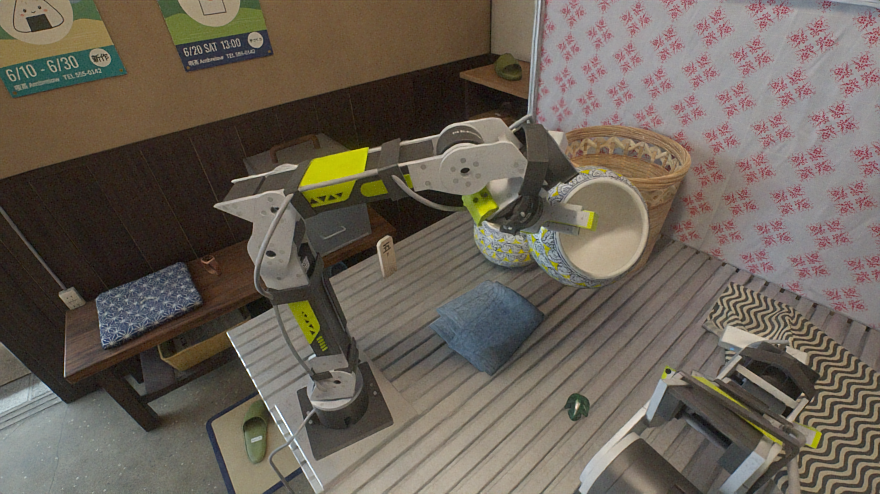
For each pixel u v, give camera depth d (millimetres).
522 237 951
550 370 805
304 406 735
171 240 1560
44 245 1319
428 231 1193
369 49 1680
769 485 628
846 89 716
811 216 842
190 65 1333
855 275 825
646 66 968
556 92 1194
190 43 1304
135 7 1186
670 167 1030
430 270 1058
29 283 1341
